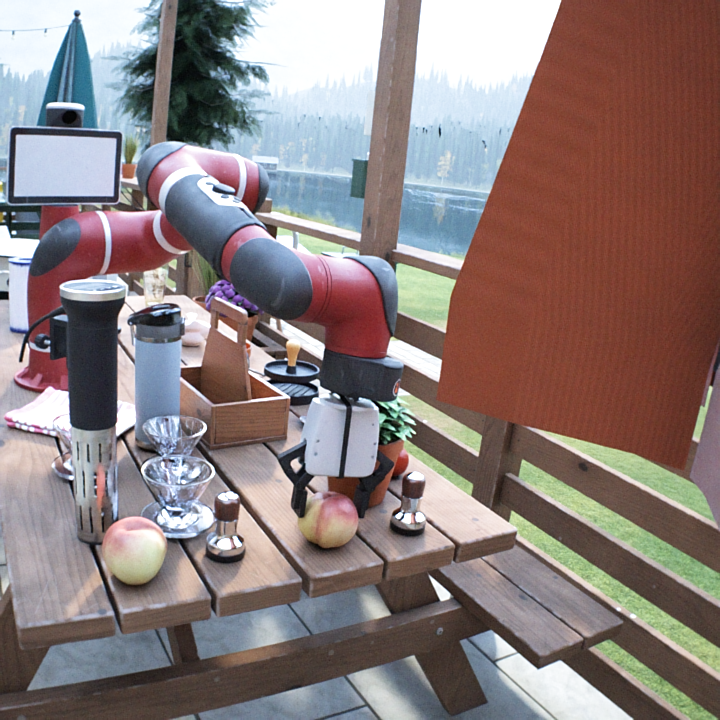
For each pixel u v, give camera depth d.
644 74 0.483
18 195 1.324
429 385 2.173
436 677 1.526
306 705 1.616
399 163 2.141
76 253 1.339
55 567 0.831
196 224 0.903
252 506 1.060
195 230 0.904
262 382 1.376
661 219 0.509
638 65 0.482
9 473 1.058
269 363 1.580
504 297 0.550
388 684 1.719
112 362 0.843
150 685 1.107
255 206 1.178
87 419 0.842
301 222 2.904
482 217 0.541
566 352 0.549
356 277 0.854
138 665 1.682
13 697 1.014
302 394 1.557
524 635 1.276
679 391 0.534
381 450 1.040
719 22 0.460
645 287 0.524
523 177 0.526
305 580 0.904
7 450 1.138
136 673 1.125
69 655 1.674
